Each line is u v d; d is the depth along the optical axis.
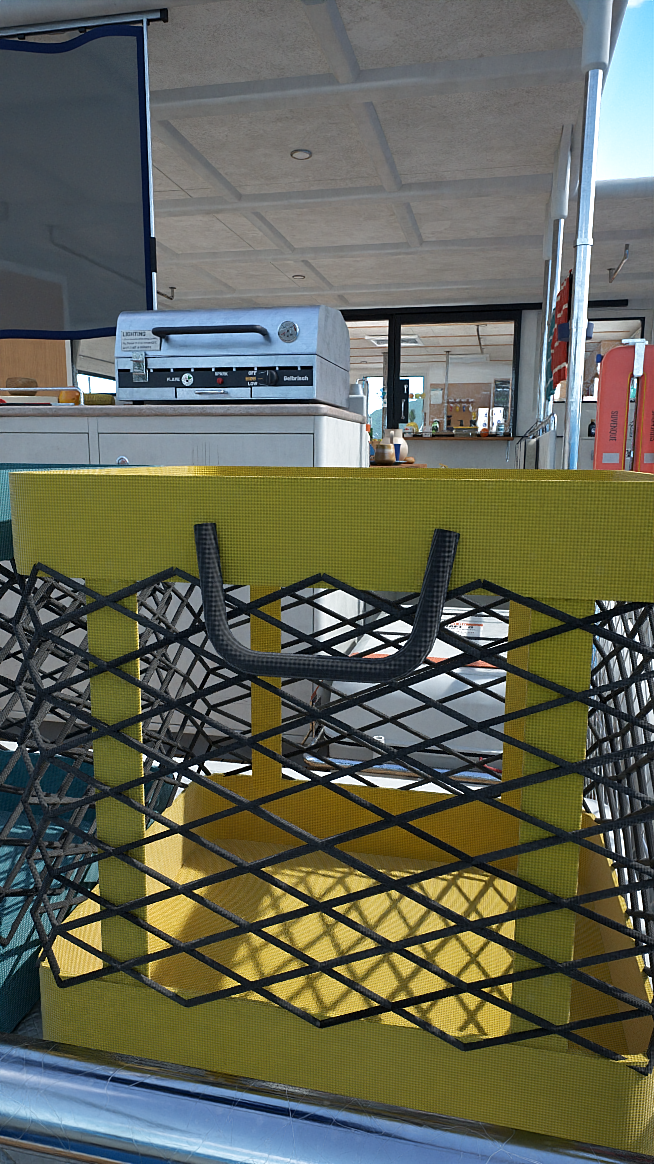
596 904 0.511
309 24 2.286
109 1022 0.367
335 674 0.298
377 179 3.557
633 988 0.388
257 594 0.567
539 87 2.667
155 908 0.513
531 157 3.288
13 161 2.360
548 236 3.897
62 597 0.608
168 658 0.587
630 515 0.283
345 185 3.639
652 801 0.298
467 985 0.325
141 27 2.225
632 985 0.391
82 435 1.871
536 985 0.321
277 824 0.329
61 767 0.345
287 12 2.226
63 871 0.355
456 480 0.293
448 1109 0.338
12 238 2.396
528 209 3.979
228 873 0.338
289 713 1.873
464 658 0.302
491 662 0.300
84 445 1.874
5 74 2.319
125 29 2.220
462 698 1.496
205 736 0.589
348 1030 0.342
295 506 0.307
